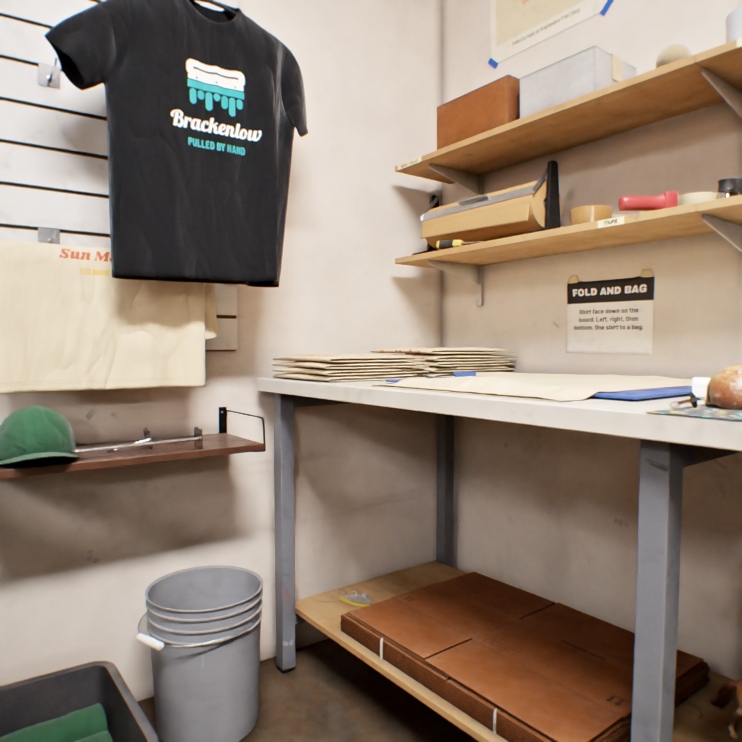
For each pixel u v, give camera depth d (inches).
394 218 84.27
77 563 60.49
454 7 86.52
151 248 54.20
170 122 54.68
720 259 58.05
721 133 57.58
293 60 63.66
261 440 72.75
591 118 61.56
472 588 71.05
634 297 65.42
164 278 57.67
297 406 70.68
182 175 55.47
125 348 57.14
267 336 72.88
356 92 79.81
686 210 49.86
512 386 45.36
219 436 66.70
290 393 63.96
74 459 52.52
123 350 57.03
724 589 58.18
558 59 72.49
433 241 79.78
